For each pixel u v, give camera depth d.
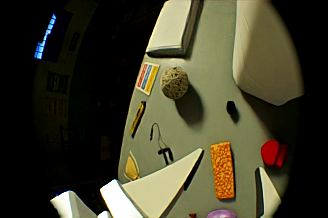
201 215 0.168
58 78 0.951
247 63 0.083
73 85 1.258
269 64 0.054
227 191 0.138
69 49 0.968
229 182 0.140
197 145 0.206
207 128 0.197
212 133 0.189
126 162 0.368
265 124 0.121
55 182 0.726
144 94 0.327
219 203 0.151
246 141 0.144
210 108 0.197
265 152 0.102
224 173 0.150
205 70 0.209
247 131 0.145
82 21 0.947
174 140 0.243
